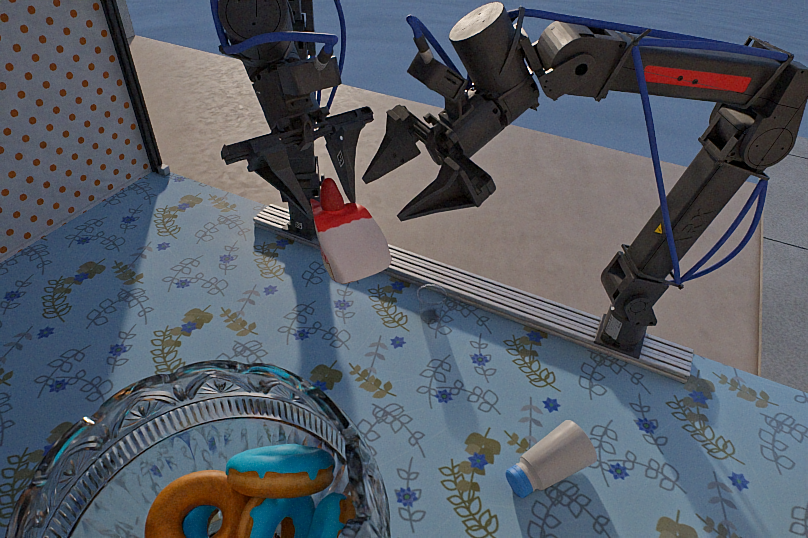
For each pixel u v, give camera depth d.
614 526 0.686
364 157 3.093
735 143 0.643
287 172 0.566
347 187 0.605
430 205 0.594
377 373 0.855
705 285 2.361
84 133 1.093
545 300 0.957
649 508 0.705
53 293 0.968
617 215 2.734
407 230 2.598
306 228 1.064
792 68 0.581
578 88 0.586
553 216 2.714
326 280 1.012
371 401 0.816
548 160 3.121
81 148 1.097
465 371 0.863
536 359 0.884
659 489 0.724
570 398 0.829
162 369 0.850
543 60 0.592
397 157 0.650
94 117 1.101
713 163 0.677
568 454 0.697
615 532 0.681
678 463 0.753
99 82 1.087
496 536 0.674
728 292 2.332
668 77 0.589
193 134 3.243
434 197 0.588
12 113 0.960
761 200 0.689
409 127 0.638
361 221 0.589
